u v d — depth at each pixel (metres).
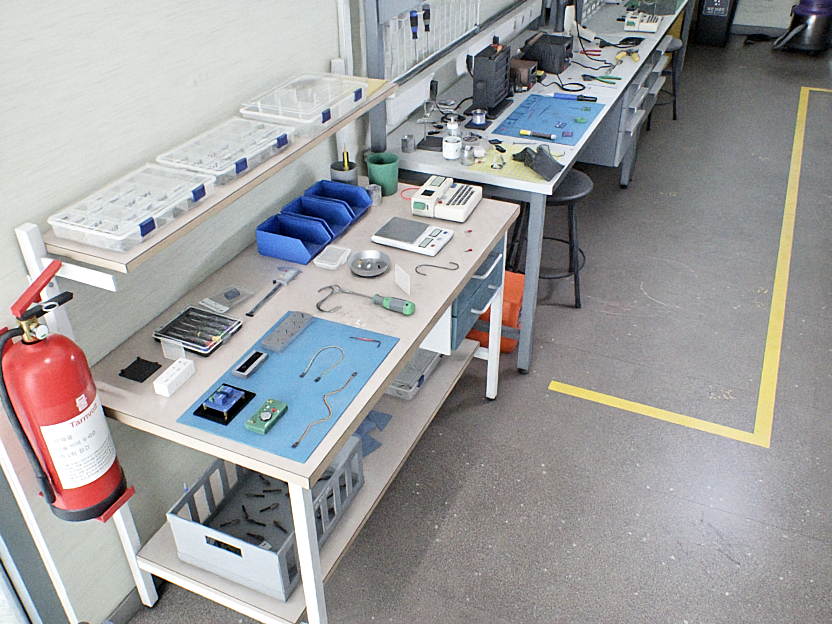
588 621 1.944
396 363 1.636
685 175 4.192
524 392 2.691
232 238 2.005
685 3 4.290
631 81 3.201
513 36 3.739
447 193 2.226
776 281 3.275
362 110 2.013
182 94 1.710
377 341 1.694
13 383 1.340
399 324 1.756
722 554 2.109
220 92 1.827
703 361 2.823
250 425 1.455
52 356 1.353
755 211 3.822
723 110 5.035
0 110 1.310
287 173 2.175
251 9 1.862
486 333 2.861
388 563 2.099
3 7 1.272
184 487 1.873
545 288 3.255
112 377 1.609
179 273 1.842
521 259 3.460
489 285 2.243
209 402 1.507
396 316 1.783
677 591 2.013
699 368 2.790
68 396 1.377
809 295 3.182
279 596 1.739
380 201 2.270
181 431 1.469
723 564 2.082
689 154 4.433
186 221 1.478
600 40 3.535
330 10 2.186
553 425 2.549
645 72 3.515
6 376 1.345
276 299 1.851
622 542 2.147
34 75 1.355
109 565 1.851
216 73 1.799
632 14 3.847
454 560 2.105
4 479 1.537
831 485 2.312
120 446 1.789
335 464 2.046
